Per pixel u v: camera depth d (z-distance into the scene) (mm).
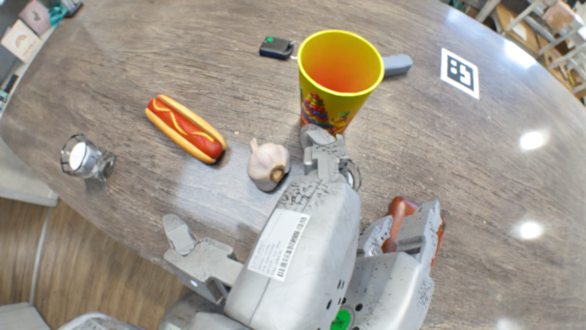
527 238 267
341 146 145
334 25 363
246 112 315
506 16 958
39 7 458
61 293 912
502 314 236
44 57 370
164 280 984
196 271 104
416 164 298
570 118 338
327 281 80
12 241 963
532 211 279
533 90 349
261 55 342
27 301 856
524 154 306
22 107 330
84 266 974
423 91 330
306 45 200
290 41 336
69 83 339
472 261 262
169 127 281
